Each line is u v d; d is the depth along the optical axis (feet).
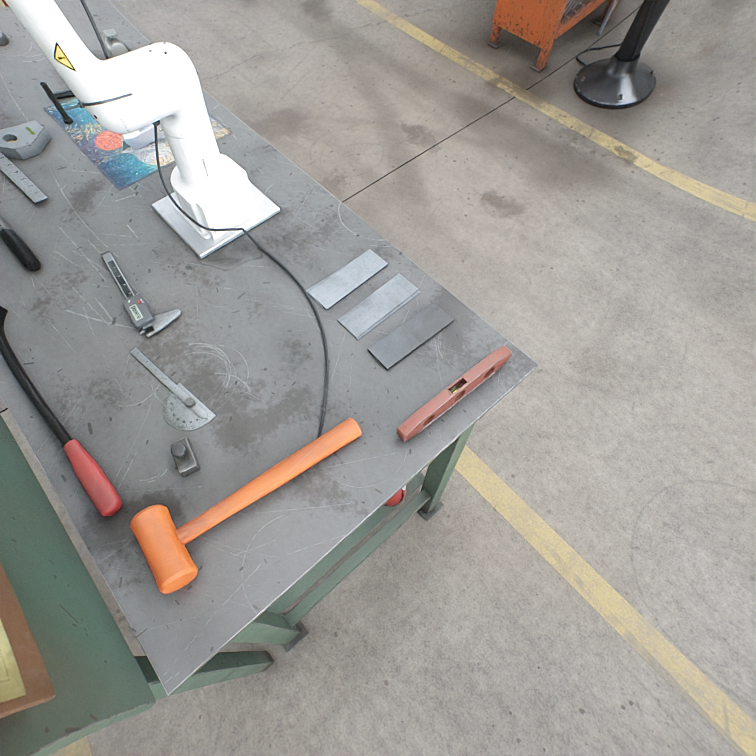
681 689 4.401
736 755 4.263
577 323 6.287
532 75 8.965
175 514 2.227
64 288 2.879
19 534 1.756
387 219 7.238
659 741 4.247
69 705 1.409
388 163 7.842
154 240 3.054
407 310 2.764
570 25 8.745
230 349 2.654
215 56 9.422
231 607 2.037
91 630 1.739
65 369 2.609
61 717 1.363
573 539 4.996
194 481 2.301
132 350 2.647
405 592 4.782
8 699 1.120
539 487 5.263
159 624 2.009
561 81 8.851
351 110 8.541
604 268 6.725
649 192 7.436
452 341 2.658
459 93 8.742
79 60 2.135
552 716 4.285
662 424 5.593
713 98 8.357
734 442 5.477
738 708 4.380
